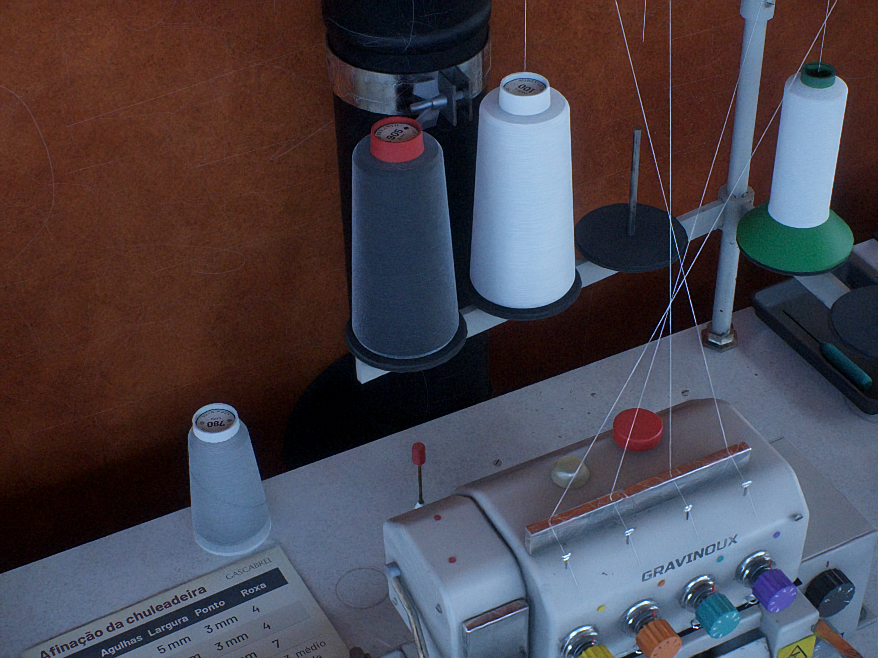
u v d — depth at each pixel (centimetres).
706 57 146.7
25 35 114.1
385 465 128.1
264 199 132.6
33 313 128.3
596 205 151.2
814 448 128.4
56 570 119.9
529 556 91.3
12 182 120.5
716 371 136.2
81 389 135.1
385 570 97.2
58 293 128.3
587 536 92.3
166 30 119.2
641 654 96.3
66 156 121.4
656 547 92.8
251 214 132.8
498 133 108.7
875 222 172.7
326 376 146.9
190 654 113.1
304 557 120.4
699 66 146.9
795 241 120.0
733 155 126.6
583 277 123.6
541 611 91.2
